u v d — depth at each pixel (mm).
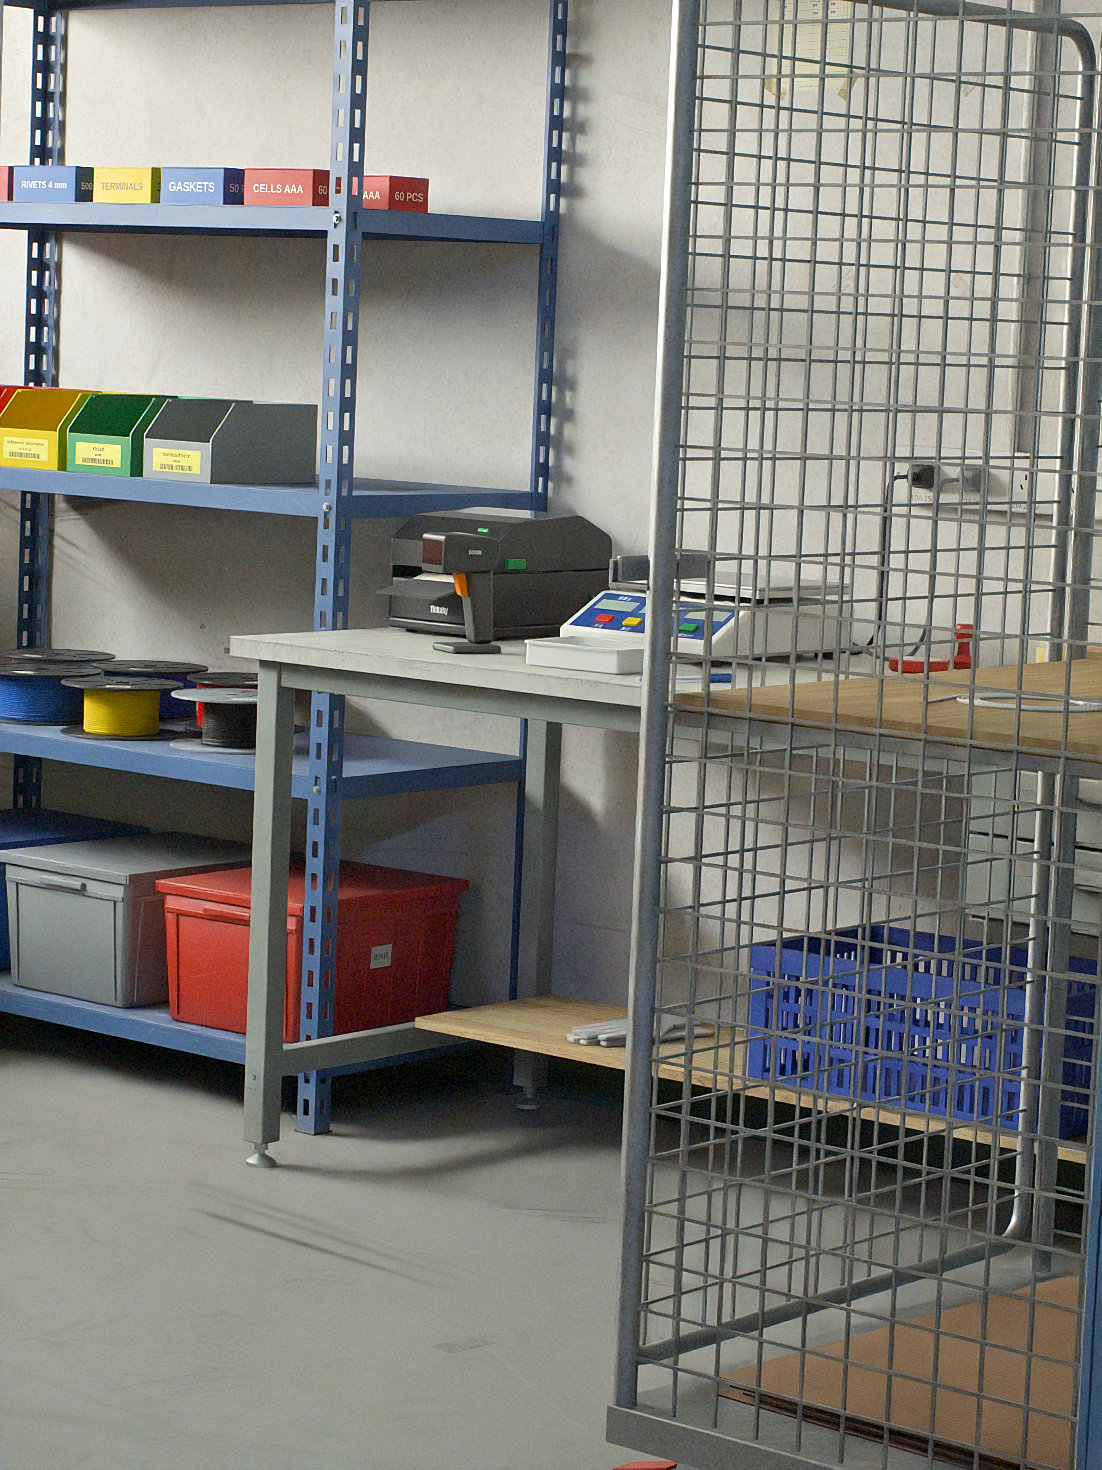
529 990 5886
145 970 5985
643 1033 3612
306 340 6260
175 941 5859
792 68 3704
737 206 3651
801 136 5588
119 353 6548
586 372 5879
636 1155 3625
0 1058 6128
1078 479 3273
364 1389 4332
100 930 5977
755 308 3691
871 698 3618
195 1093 5920
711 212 5704
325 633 5472
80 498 6633
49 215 5909
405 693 5192
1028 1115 4251
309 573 6287
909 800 5534
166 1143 5559
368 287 6163
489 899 6073
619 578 3595
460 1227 5121
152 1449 4072
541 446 5947
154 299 6484
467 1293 4777
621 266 5822
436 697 5156
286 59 6251
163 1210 5147
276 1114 5435
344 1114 5811
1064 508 4175
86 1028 5966
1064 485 4172
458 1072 6138
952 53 5409
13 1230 5002
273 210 5598
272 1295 4728
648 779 3586
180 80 6413
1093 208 3247
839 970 5156
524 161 5934
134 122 6490
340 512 5557
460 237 5709
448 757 5936
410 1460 4072
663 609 3567
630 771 5870
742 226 5668
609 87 5816
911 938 3415
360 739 6134
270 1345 4500
